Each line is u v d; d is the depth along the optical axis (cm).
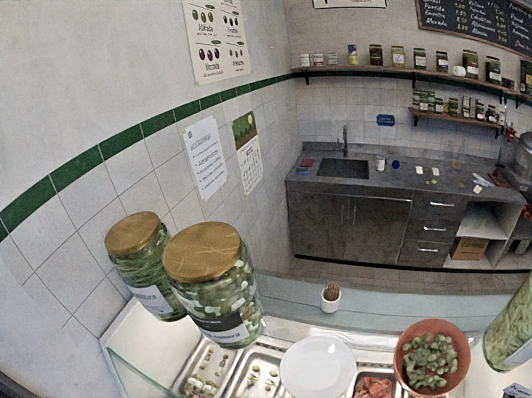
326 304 45.1
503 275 146.3
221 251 33.9
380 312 45.0
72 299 39.8
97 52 39.0
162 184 69.4
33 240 31.4
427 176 155.4
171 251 35.1
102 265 49.4
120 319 49.0
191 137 79.4
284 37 160.5
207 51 79.0
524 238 117.2
